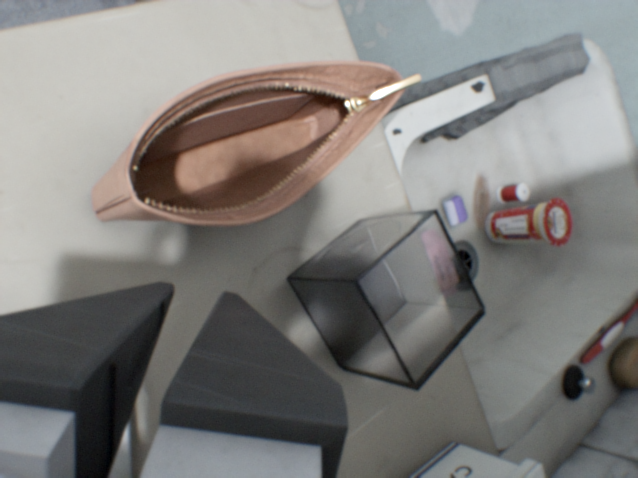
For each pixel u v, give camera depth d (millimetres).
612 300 745
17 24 1053
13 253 266
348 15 1169
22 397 71
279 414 73
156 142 255
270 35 357
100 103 294
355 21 1160
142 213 220
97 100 293
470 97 584
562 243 761
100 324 94
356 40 1180
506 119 862
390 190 406
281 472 68
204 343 93
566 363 650
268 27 357
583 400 665
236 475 67
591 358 664
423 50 1050
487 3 906
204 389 75
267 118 314
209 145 325
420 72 1077
